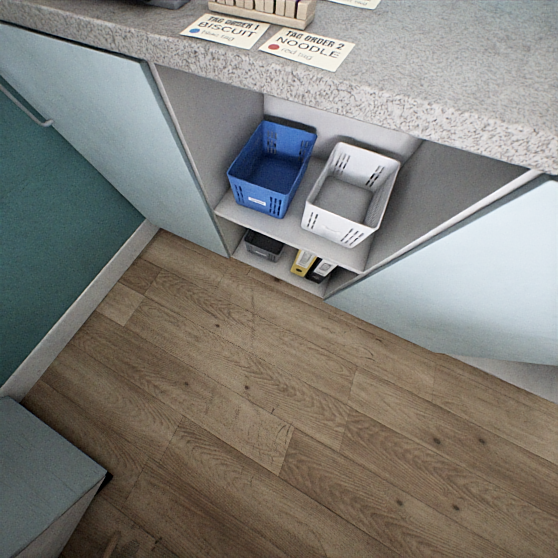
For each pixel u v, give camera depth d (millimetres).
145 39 235
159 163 475
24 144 541
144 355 886
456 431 779
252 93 538
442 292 416
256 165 670
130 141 447
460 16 246
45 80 392
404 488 714
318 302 982
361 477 726
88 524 678
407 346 902
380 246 488
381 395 827
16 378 766
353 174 617
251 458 747
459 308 440
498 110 170
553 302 308
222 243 812
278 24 235
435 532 671
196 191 514
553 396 735
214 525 677
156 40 231
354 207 609
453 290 394
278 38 220
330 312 962
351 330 929
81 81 349
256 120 622
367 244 561
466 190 274
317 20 241
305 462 742
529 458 747
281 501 700
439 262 343
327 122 584
